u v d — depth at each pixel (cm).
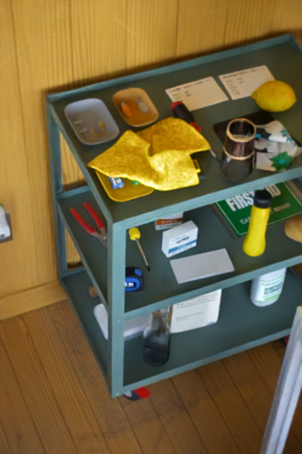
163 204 205.5
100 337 265.4
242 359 279.3
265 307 274.0
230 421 266.0
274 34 244.3
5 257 266.4
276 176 210.2
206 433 263.3
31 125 233.0
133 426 263.9
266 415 267.6
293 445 261.9
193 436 262.5
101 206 204.3
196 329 268.2
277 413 213.9
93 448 259.2
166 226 246.2
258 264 240.2
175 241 237.2
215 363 278.1
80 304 272.5
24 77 220.8
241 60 237.8
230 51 237.3
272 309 273.6
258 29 240.5
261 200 226.5
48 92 227.2
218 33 235.8
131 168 208.0
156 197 206.8
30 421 263.9
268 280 264.2
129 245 242.8
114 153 213.0
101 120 221.4
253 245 238.8
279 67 236.5
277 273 263.6
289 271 282.9
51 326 284.6
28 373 273.8
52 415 265.3
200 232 246.4
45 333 282.9
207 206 252.4
